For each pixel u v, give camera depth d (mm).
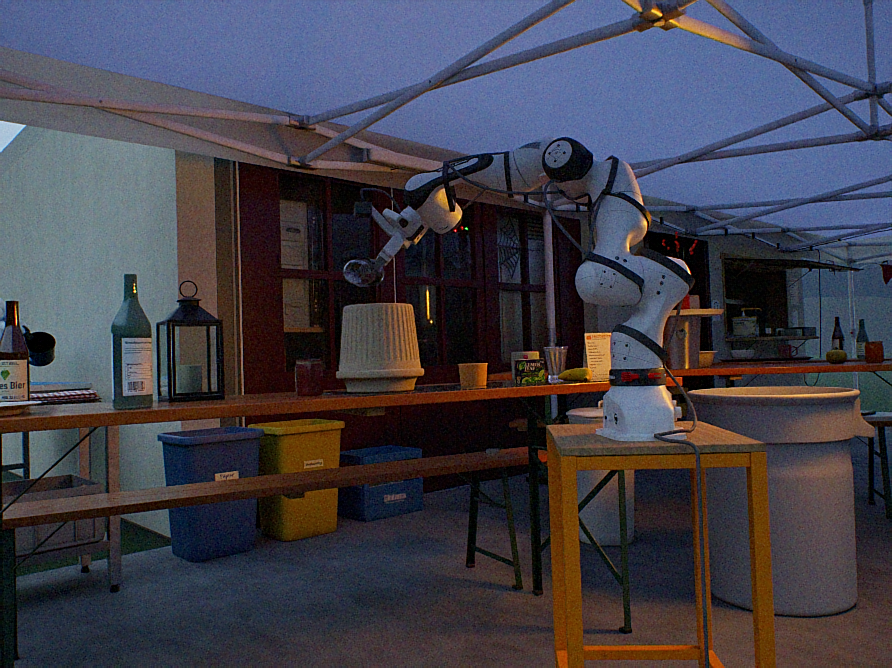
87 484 2863
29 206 5686
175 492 2227
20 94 2752
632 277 1522
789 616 2291
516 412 5152
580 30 3463
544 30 3407
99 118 2994
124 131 3062
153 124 3114
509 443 5089
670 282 1541
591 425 1762
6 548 1922
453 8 3140
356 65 3330
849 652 2009
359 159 3895
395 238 1938
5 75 2738
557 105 4091
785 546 2285
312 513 3528
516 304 5387
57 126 2894
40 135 5432
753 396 2301
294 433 3458
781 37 4094
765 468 1334
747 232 6869
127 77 3074
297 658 2093
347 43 3178
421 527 3655
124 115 3032
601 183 1633
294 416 3941
